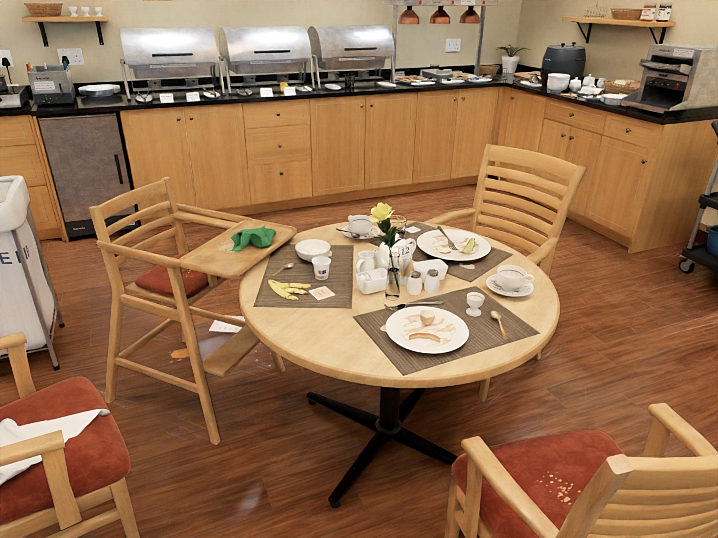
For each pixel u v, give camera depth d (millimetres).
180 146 3716
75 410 1556
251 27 3854
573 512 924
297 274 1801
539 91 4121
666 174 3436
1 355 2569
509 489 1106
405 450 2062
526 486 1331
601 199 3780
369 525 1772
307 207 4355
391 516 1803
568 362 2563
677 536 982
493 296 1693
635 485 824
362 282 1668
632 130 3451
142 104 3488
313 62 4285
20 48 3716
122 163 3621
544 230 2293
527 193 2357
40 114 3290
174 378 2067
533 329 1529
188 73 3714
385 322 1550
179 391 2352
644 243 3653
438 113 4392
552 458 1412
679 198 3590
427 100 4302
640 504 879
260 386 2387
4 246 2191
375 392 2358
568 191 2178
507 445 1465
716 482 828
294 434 2131
